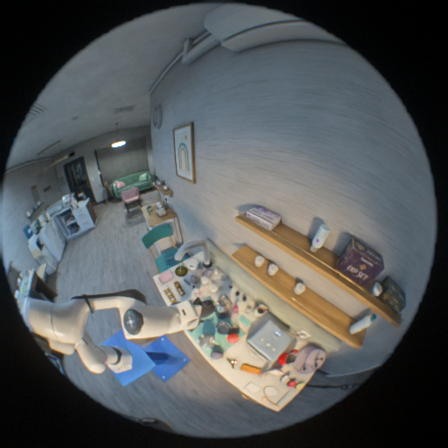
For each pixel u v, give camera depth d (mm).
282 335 498
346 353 244
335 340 339
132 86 837
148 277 1694
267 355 411
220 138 629
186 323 294
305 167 373
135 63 407
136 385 366
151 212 1754
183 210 1448
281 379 285
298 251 393
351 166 239
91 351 152
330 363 339
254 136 478
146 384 429
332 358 339
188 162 961
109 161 3566
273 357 393
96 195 3694
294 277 568
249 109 427
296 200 451
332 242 371
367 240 247
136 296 301
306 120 289
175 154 1089
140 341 200
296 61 157
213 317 708
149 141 4250
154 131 1411
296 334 543
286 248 414
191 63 464
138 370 299
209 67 413
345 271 273
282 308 632
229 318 702
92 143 2719
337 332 265
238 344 548
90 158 2931
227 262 966
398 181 103
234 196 725
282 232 483
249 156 544
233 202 750
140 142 4066
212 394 458
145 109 1951
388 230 168
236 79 374
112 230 2589
